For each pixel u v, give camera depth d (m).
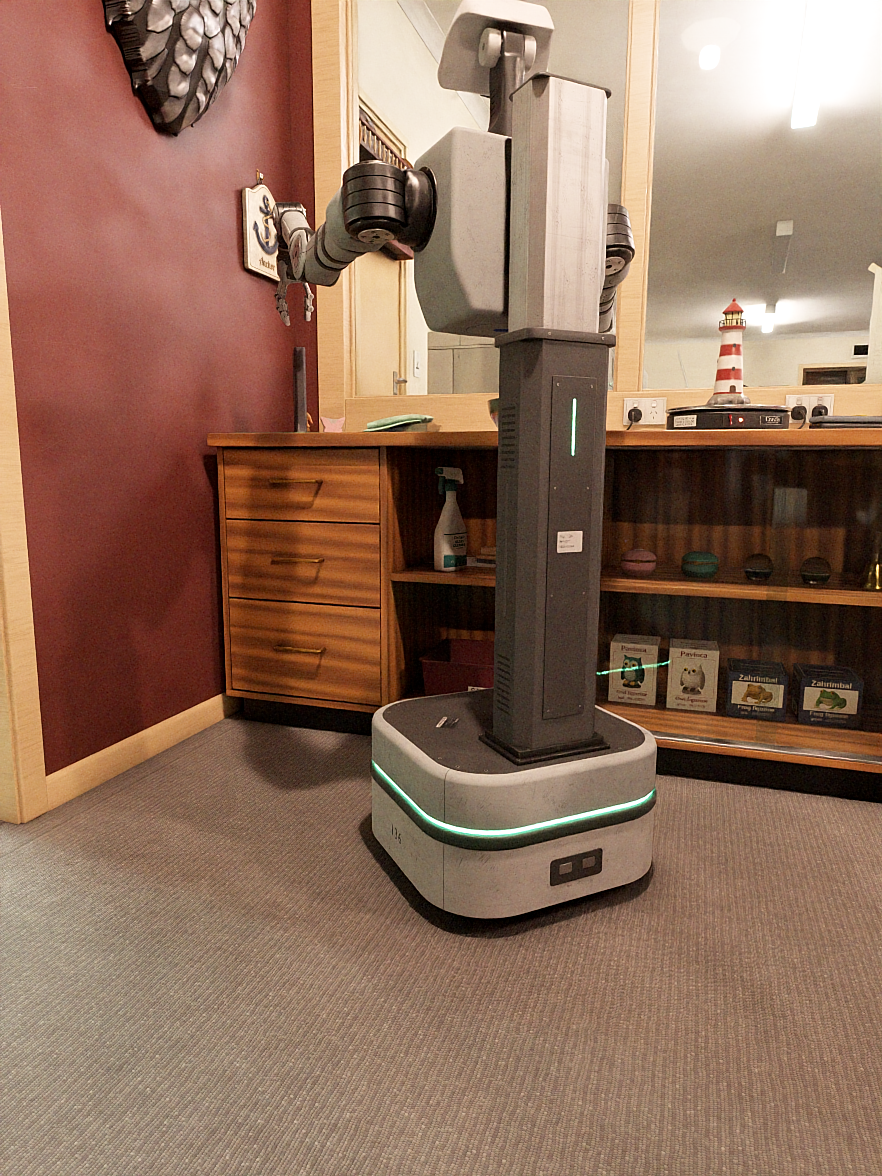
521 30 1.233
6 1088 0.889
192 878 1.341
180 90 1.746
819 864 1.402
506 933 1.190
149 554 1.864
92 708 1.714
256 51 2.169
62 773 1.627
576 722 1.233
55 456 1.576
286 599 2.022
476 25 1.236
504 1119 0.852
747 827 1.544
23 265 1.477
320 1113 0.858
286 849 1.444
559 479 1.148
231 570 2.063
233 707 2.221
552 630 1.183
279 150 2.312
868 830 1.535
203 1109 0.862
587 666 1.226
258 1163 0.796
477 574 1.934
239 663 2.099
